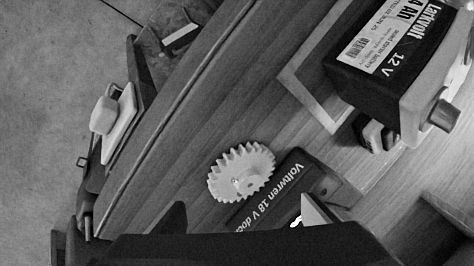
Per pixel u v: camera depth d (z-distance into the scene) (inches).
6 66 21.55
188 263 2.27
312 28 6.07
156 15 25.07
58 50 27.08
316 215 4.24
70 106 32.74
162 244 2.61
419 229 15.80
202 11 27.54
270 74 6.31
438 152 16.77
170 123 5.63
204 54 5.28
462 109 16.07
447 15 4.58
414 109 4.49
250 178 7.35
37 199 37.15
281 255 2.34
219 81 5.63
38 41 24.18
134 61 19.66
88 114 35.23
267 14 5.17
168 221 4.17
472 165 14.20
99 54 31.05
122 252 2.42
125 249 2.48
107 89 11.51
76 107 33.42
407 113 4.81
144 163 5.91
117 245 2.55
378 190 19.38
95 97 34.37
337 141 10.73
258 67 5.97
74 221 42.74
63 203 41.48
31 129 30.32
